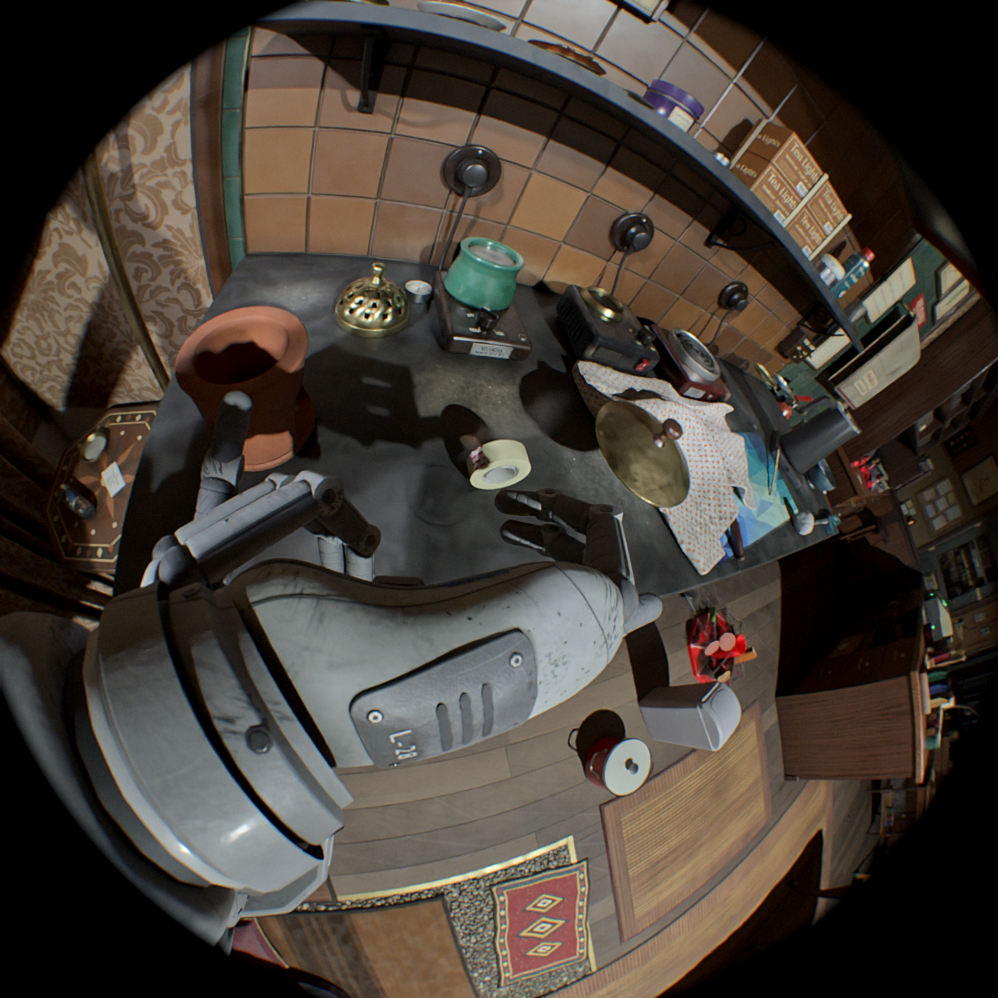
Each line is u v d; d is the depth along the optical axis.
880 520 2.190
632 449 0.301
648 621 0.154
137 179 0.175
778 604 1.831
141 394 0.512
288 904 0.345
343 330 0.354
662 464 0.303
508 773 0.927
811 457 0.586
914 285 0.442
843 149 0.205
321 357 0.326
